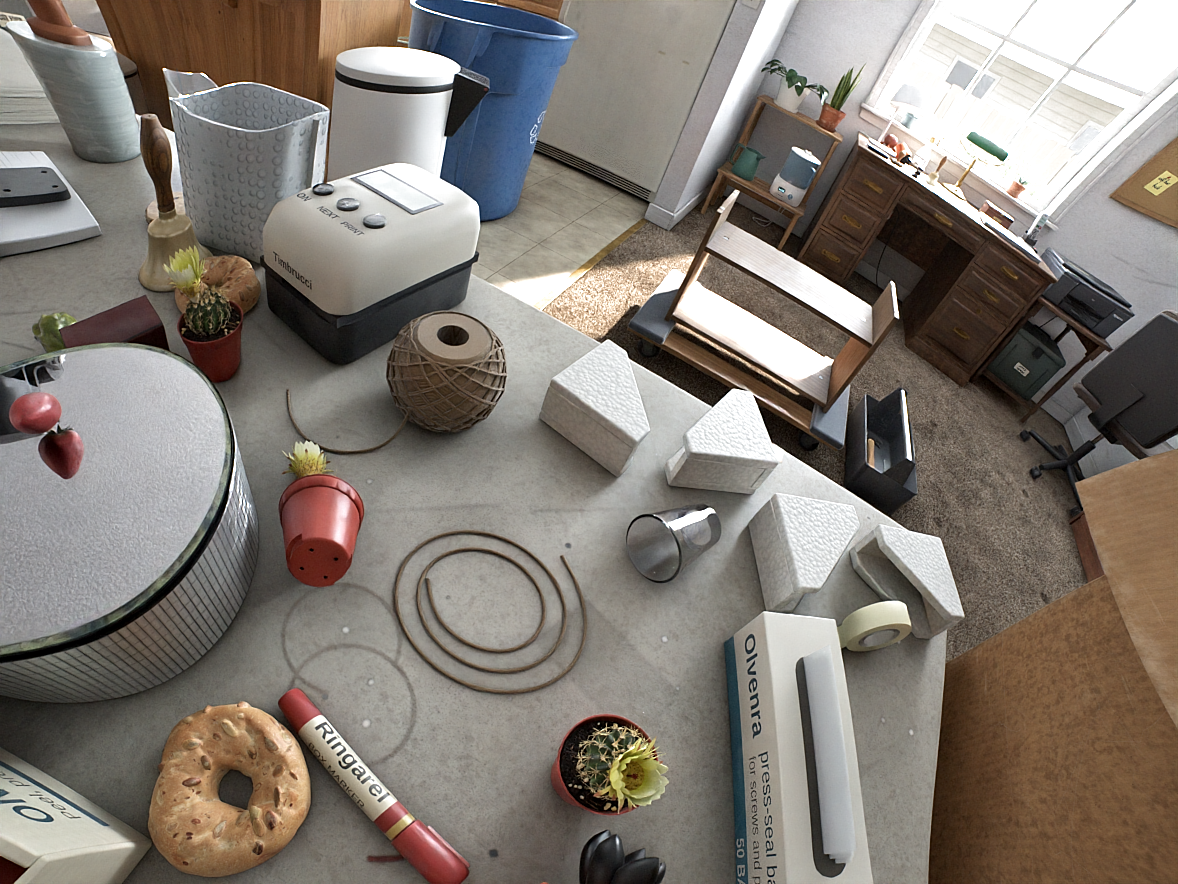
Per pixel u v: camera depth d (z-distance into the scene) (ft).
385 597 1.110
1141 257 7.058
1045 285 6.604
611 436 1.423
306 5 3.829
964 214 6.646
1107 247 7.193
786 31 7.675
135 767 0.740
